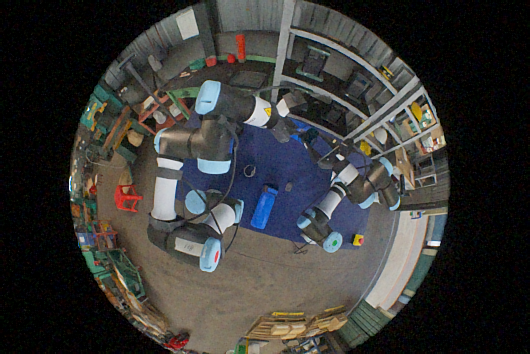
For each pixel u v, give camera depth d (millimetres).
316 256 1248
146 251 1163
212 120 155
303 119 990
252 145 636
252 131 650
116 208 1229
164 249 160
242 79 683
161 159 168
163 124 1351
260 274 1207
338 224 578
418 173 556
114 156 1416
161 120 1281
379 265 1154
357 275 1159
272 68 726
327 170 624
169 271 1141
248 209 586
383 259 1172
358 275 1157
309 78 590
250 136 644
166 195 184
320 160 320
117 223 1176
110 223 1140
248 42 581
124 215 1228
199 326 885
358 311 734
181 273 1155
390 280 978
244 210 584
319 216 394
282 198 597
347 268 1198
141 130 1231
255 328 878
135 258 1098
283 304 1111
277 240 1282
